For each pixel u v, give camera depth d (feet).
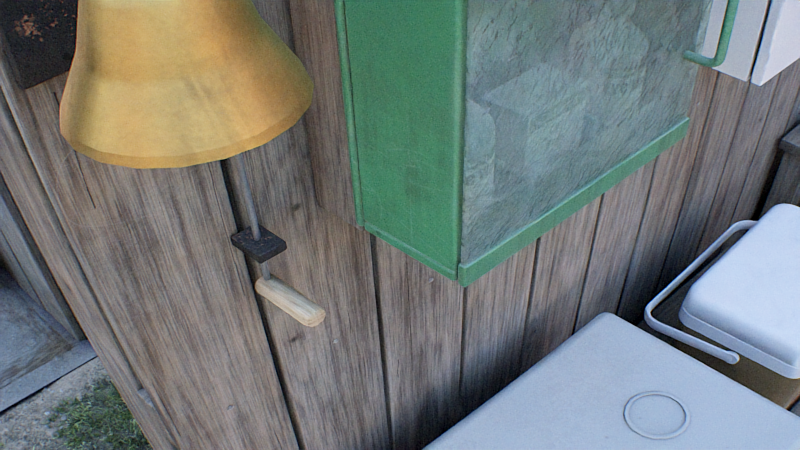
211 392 2.918
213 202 2.395
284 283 2.633
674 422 3.847
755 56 3.427
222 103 1.368
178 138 1.363
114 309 2.359
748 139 5.452
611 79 2.562
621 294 5.419
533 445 3.789
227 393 2.989
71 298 2.770
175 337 2.616
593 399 3.973
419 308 3.597
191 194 2.317
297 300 2.569
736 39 3.411
